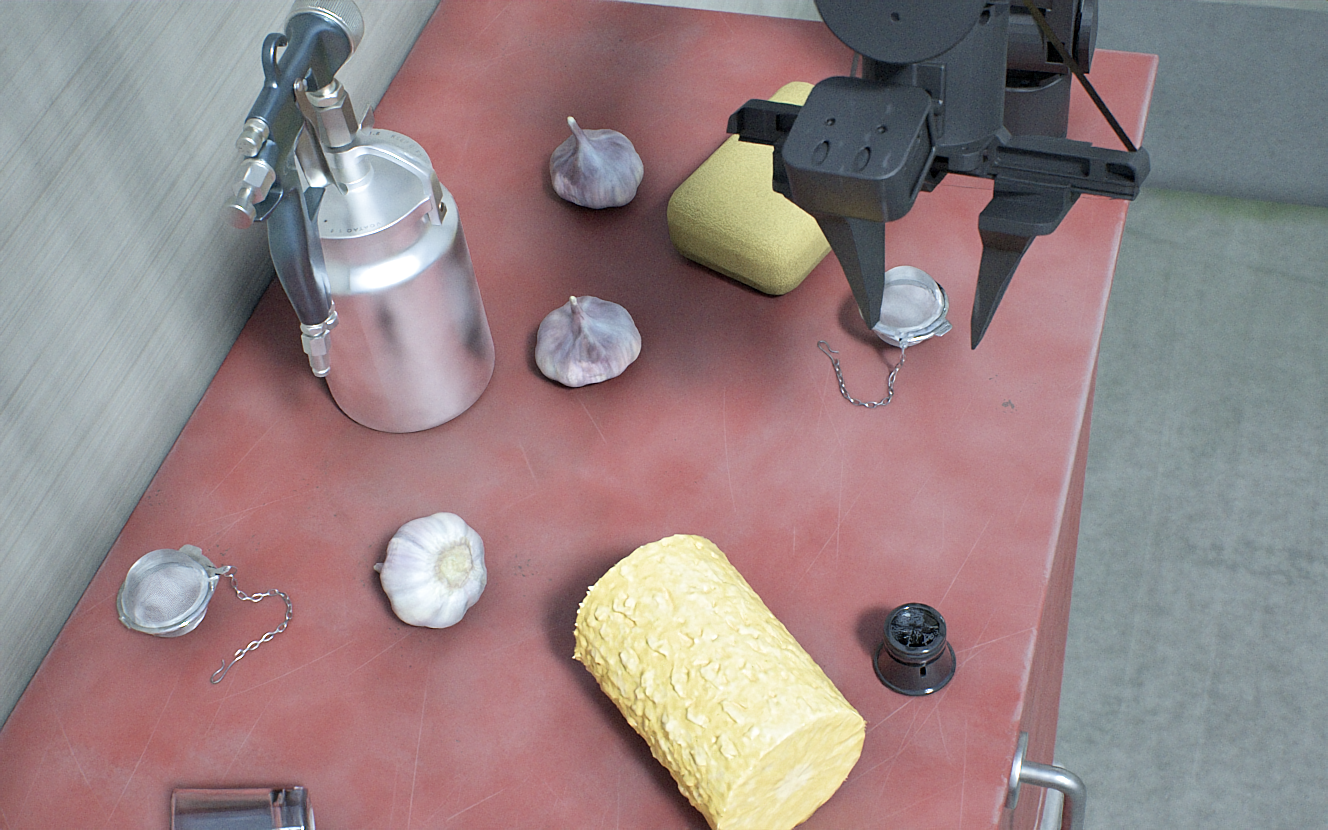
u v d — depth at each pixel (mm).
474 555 939
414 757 902
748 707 808
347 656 946
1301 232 2521
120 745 923
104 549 1009
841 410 1022
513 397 1052
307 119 891
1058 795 1896
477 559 942
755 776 803
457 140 1206
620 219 1141
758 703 808
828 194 678
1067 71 1058
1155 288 2479
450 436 1037
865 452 1001
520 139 1200
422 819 880
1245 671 2081
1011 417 1007
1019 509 966
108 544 1012
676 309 1086
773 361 1051
